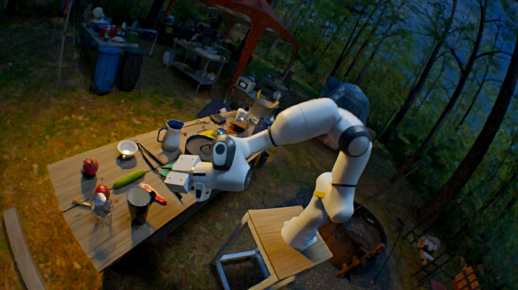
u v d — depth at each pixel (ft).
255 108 6.649
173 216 2.219
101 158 2.174
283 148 11.801
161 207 2.224
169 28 18.813
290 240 2.688
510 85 6.250
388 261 6.680
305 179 9.903
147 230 1.831
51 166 1.421
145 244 3.452
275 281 2.134
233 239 3.260
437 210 11.329
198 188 1.829
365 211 7.234
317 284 4.612
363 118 27.753
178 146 3.312
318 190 2.564
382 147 28.682
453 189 10.469
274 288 3.597
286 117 1.729
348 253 5.216
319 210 2.533
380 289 5.023
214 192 4.847
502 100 7.130
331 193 2.226
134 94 8.365
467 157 10.043
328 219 6.518
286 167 10.016
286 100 24.099
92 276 1.962
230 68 20.051
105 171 2.068
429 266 5.628
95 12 6.897
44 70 4.872
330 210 2.196
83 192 1.593
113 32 6.949
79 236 1.166
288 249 2.614
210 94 13.344
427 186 25.207
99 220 1.500
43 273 1.043
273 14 15.388
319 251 2.817
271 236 2.708
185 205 2.480
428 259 5.822
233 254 4.111
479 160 8.940
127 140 2.608
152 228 1.895
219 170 1.790
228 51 18.986
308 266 2.452
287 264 2.354
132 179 2.200
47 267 1.230
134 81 7.958
